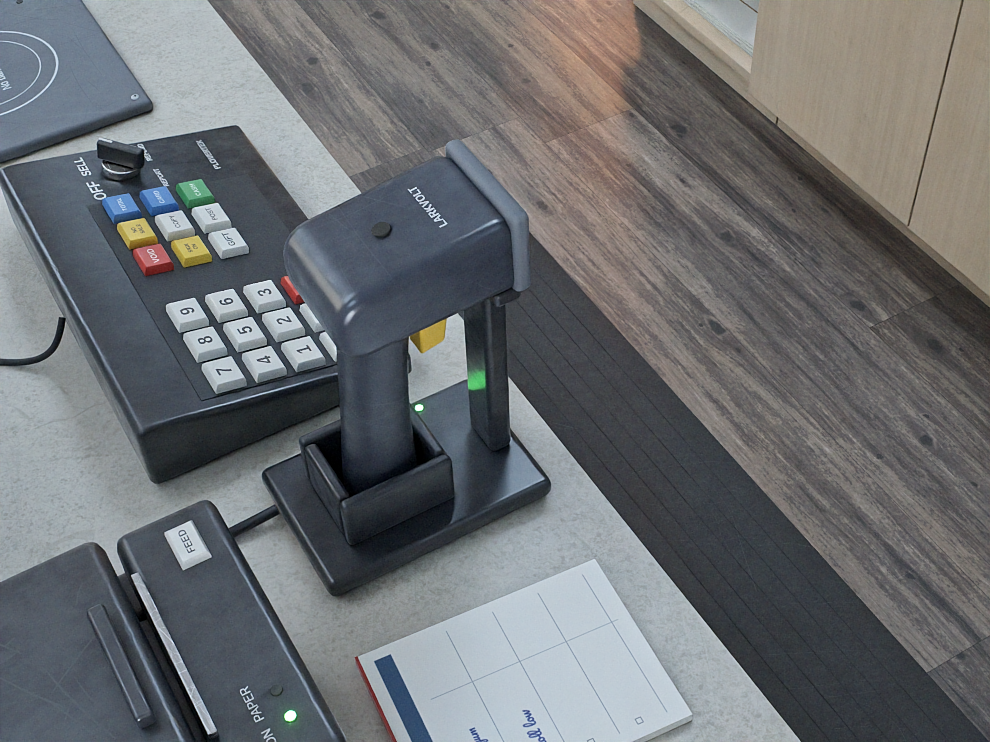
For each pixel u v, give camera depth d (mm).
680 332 2173
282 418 843
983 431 2025
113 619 600
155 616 603
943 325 2167
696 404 2075
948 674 1766
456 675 733
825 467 1990
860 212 2344
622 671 732
